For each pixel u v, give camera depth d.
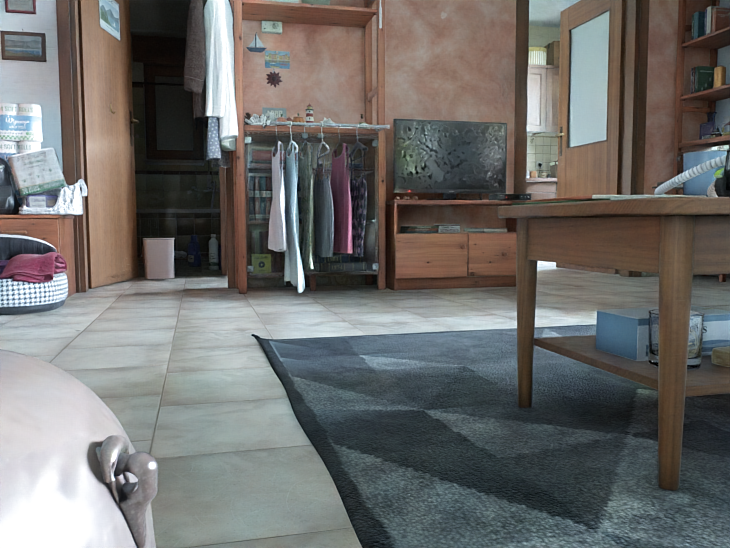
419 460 1.080
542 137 7.985
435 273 3.837
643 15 4.511
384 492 0.952
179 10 7.297
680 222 0.915
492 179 4.087
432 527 0.842
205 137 8.299
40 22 3.629
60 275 3.063
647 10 4.516
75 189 3.398
